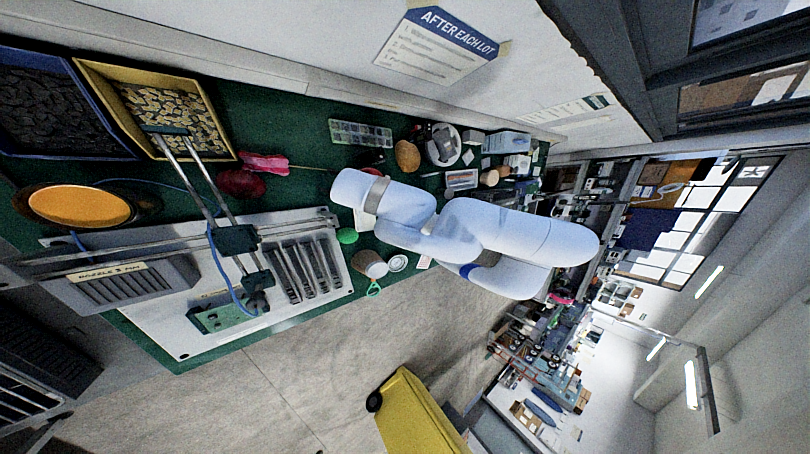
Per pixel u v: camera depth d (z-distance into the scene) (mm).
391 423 1853
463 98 497
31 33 205
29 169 256
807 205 3527
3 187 249
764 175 4090
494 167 895
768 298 3084
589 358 6405
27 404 311
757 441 1936
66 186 221
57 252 255
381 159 470
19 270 215
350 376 1829
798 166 3799
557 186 2864
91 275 270
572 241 200
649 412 4903
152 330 368
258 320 480
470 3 227
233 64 274
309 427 1713
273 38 262
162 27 231
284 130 403
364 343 1801
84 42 221
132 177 307
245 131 368
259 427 1402
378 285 693
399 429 1798
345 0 215
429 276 2092
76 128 256
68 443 843
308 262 490
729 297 3432
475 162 825
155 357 393
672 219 2016
